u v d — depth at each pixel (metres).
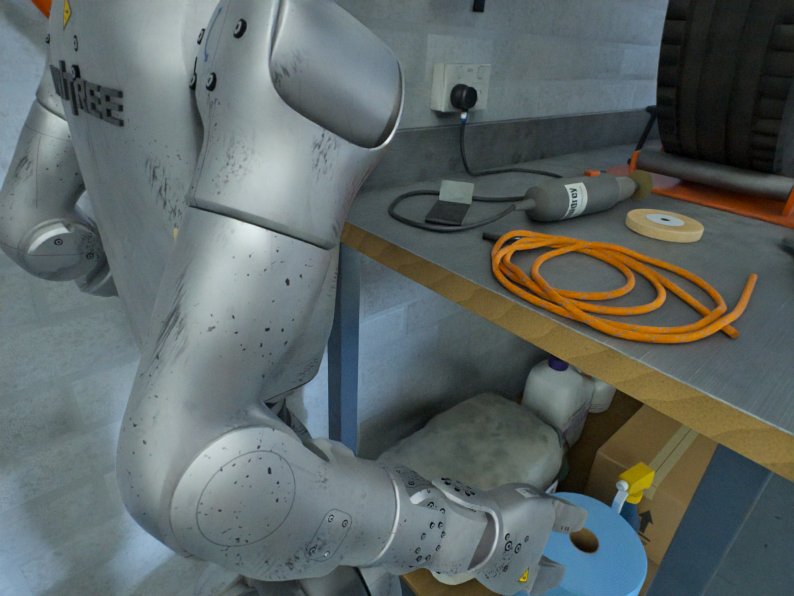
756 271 0.602
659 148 1.332
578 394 1.170
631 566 0.751
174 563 0.875
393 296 1.005
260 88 0.182
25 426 0.616
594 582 0.725
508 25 0.934
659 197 0.881
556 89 1.120
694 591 0.457
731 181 0.836
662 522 0.981
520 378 1.599
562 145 1.137
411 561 0.298
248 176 0.189
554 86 1.113
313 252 0.207
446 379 1.279
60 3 0.285
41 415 0.624
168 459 0.196
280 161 0.191
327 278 0.344
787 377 0.403
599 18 1.130
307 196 0.199
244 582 0.713
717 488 0.414
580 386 1.169
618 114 1.266
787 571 1.216
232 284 0.191
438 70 0.838
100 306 0.624
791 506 1.395
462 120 0.860
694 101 0.773
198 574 0.927
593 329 0.451
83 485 0.701
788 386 0.392
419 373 1.180
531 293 0.507
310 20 0.191
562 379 1.144
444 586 0.949
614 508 0.898
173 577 0.886
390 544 0.277
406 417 1.216
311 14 0.192
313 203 0.201
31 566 0.692
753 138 0.764
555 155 1.133
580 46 1.121
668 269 0.583
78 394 0.646
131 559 0.807
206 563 0.932
